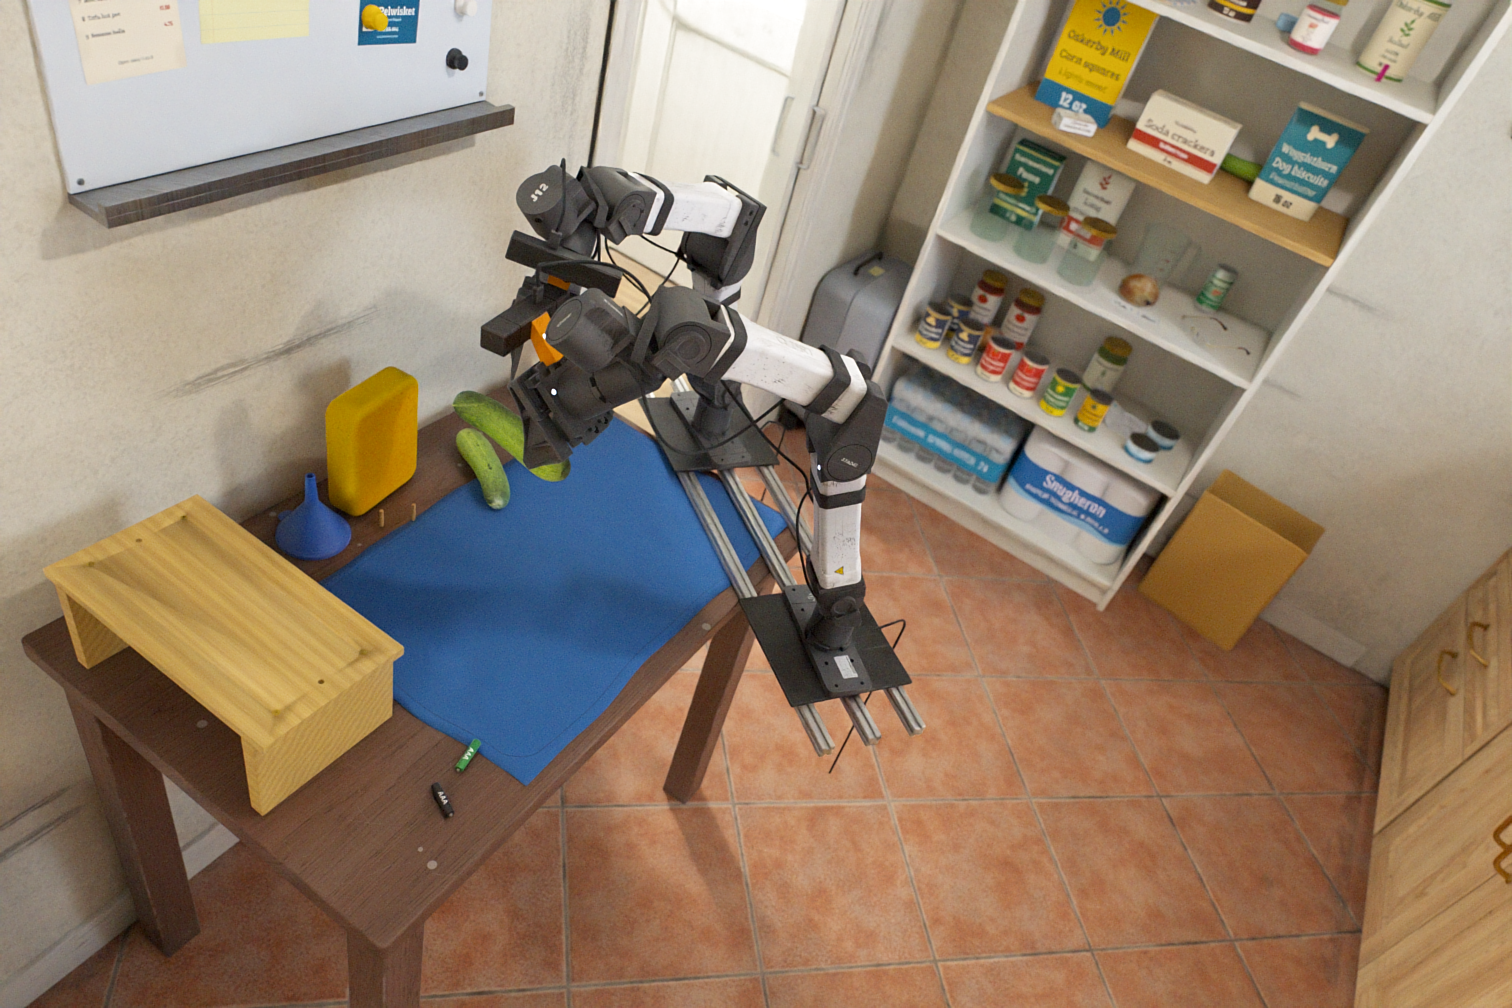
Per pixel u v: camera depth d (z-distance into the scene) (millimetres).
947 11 2632
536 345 1064
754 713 2326
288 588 1138
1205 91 2501
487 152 1441
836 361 1098
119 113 967
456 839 1121
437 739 1206
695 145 3365
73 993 1580
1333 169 2277
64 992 1578
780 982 1878
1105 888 2216
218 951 1676
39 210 959
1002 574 2928
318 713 1041
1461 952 1803
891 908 2049
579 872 1937
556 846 1964
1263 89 2436
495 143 1445
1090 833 2317
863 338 2858
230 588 1118
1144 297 2559
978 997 1956
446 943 1778
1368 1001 1993
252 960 1679
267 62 1070
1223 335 2579
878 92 2527
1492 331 2444
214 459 1309
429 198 1391
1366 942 2134
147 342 1134
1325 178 2291
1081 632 2828
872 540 2893
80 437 1125
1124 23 2357
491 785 1180
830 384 1085
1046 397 2750
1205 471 2975
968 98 2824
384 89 1218
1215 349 2503
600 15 1491
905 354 3067
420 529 1445
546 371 1075
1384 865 2257
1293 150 2291
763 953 1911
